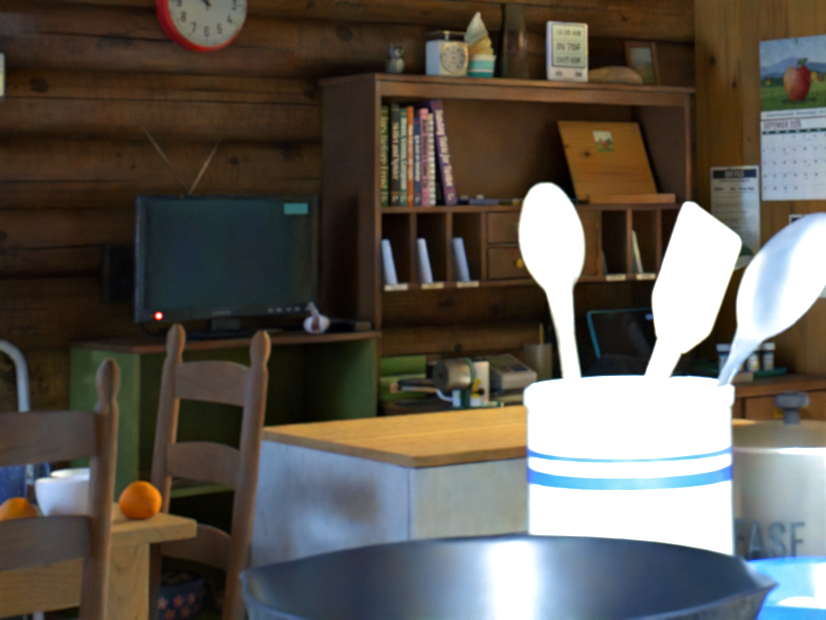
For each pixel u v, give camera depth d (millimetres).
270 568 1012
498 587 1085
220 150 4521
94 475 2636
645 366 4891
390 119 4565
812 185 5160
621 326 5088
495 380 4766
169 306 4165
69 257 4242
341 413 4453
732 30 5435
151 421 4316
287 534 3629
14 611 2707
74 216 4268
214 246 4249
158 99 4417
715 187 5440
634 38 5438
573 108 5211
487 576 1086
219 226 4262
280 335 4279
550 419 1206
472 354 4935
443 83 4664
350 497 3444
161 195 4179
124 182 4342
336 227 4617
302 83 4697
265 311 4319
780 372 5060
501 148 5037
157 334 4279
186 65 4481
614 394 1310
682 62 5519
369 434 3620
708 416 1208
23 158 4194
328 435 3614
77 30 4297
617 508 1180
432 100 4692
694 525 1191
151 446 4311
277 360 4542
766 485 1291
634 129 5260
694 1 5560
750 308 1263
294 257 4381
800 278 1253
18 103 4195
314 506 3550
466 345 4924
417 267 4592
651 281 5242
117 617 2797
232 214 4286
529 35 5177
